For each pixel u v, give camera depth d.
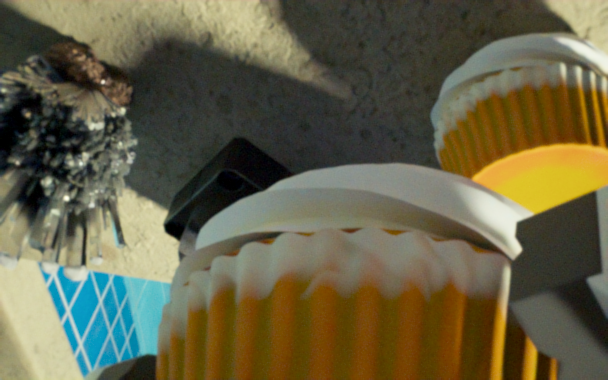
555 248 0.065
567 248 0.064
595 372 0.064
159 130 0.282
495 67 0.202
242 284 0.080
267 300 0.078
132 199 0.314
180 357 0.084
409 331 0.071
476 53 0.216
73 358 0.513
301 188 0.086
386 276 0.076
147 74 0.263
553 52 0.195
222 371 0.076
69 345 0.505
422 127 0.257
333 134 0.267
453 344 0.071
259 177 0.269
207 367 0.078
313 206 0.086
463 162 0.201
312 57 0.245
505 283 0.076
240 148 0.271
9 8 0.253
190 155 0.289
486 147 0.193
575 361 0.064
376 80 0.247
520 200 0.204
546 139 0.183
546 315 0.062
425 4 0.223
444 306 0.073
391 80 0.246
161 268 0.345
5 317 0.411
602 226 0.063
